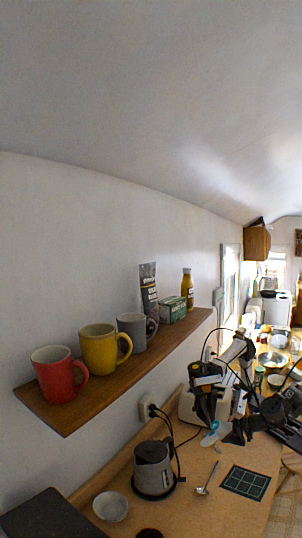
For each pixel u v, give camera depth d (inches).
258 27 10.19
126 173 26.10
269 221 157.76
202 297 55.64
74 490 19.59
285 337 79.28
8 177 14.34
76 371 19.15
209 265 59.50
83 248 22.38
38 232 17.61
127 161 24.00
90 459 22.80
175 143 24.96
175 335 27.42
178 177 33.59
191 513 18.79
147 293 27.20
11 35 5.54
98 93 13.51
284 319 121.58
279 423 17.52
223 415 34.95
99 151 20.14
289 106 25.14
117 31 8.65
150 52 11.42
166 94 16.66
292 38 11.23
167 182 33.41
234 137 29.22
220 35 11.01
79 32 7.66
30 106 11.36
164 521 17.76
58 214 19.28
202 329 57.42
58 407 13.81
